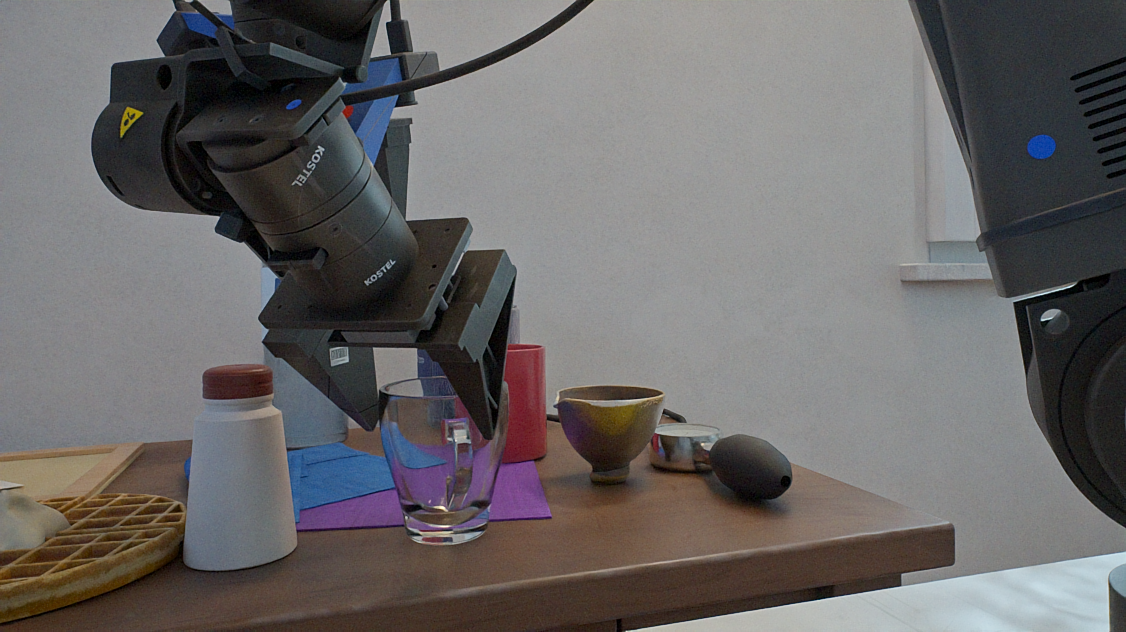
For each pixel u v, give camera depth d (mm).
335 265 352
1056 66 183
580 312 951
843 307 1069
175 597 379
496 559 424
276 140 310
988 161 192
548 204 937
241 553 414
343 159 333
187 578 404
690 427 671
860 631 318
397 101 421
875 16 1084
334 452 703
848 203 1071
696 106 998
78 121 784
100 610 365
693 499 538
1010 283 192
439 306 375
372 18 356
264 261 488
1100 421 171
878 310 1088
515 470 627
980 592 356
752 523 481
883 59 1088
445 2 897
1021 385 1169
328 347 426
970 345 1139
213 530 413
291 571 411
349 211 341
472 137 908
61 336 780
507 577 398
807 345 1052
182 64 338
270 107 317
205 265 821
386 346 377
